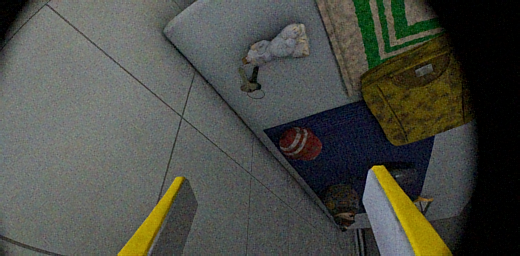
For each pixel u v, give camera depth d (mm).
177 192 76
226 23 286
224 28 292
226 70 353
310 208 750
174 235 69
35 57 166
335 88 356
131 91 248
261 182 476
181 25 294
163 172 261
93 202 188
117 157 217
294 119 434
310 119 425
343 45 285
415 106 330
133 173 228
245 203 401
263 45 293
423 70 269
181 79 327
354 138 458
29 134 155
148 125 258
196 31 300
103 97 217
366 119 404
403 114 349
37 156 158
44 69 172
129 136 234
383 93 321
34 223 146
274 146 524
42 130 164
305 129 427
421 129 377
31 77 162
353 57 298
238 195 387
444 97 302
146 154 247
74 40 200
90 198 186
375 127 419
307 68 331
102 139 208
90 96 205
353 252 1473
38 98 165
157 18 310
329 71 330
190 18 284
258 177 469
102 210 193
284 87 369
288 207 577
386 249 54
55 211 160
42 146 162
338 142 477
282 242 499
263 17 273
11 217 133
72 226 168
